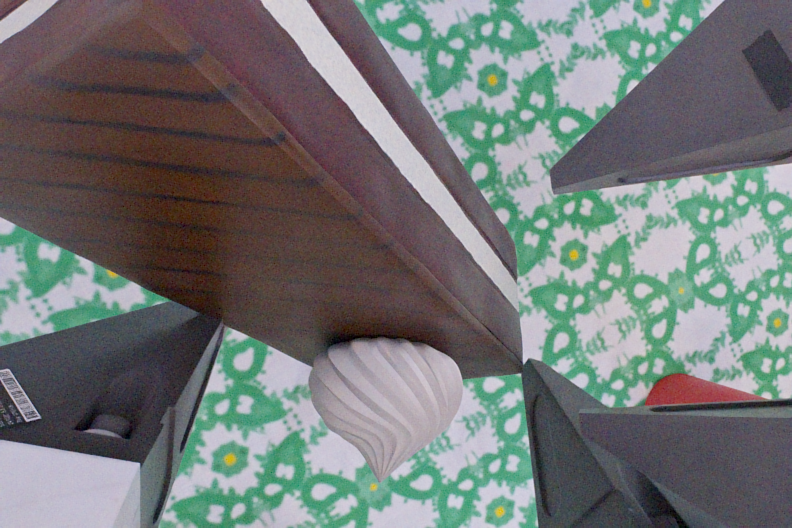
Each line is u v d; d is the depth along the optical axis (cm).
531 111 33.3
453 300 10.6
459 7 31.9
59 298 27.8
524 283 33.8
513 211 33.4
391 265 9.1
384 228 8.6
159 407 8.3
